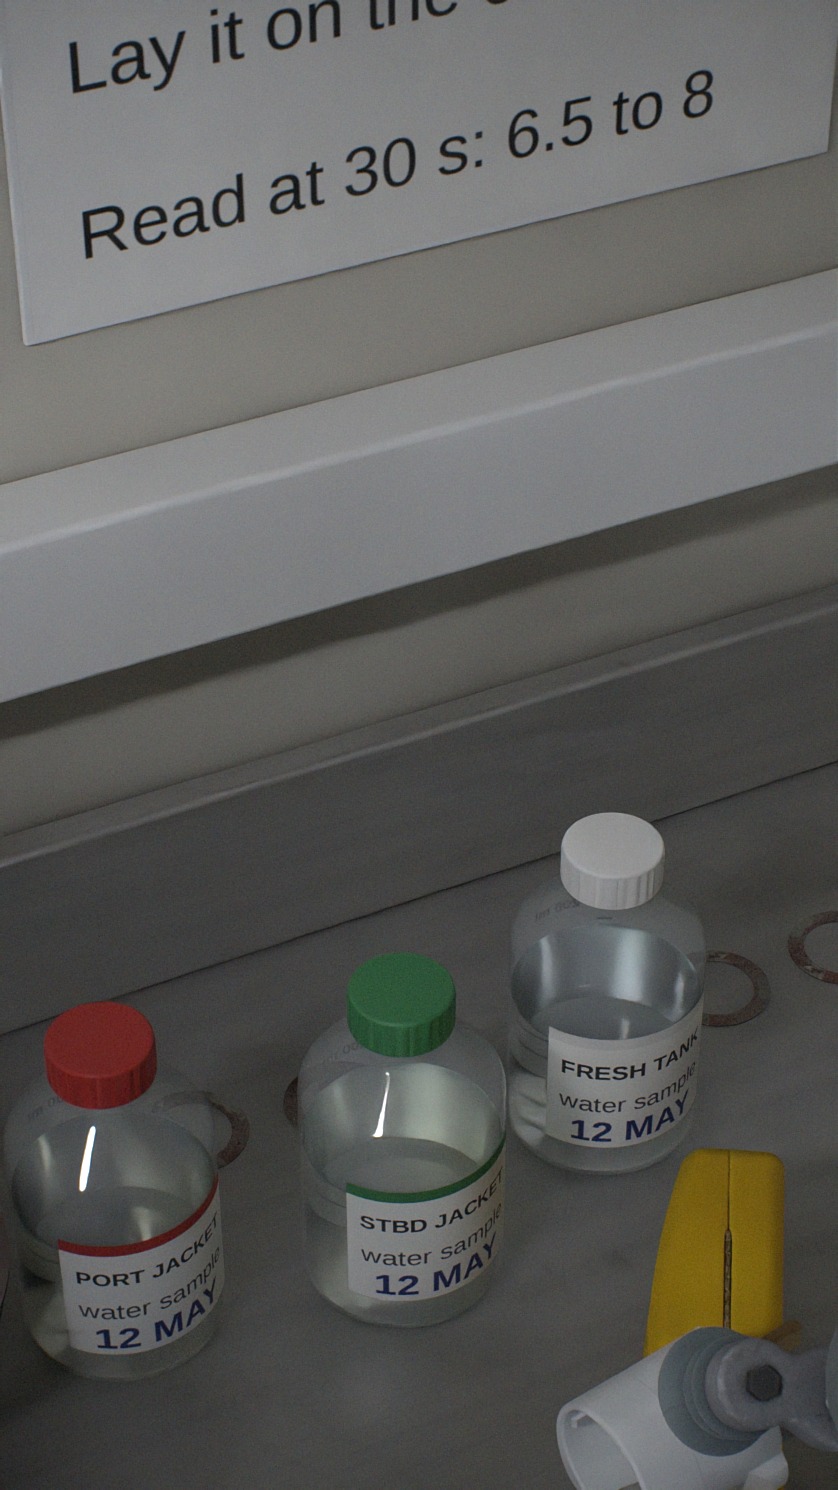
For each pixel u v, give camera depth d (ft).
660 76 3.160
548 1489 2.980
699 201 3.297
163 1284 2.998
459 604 3.485
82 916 3.428
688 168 3.249
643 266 3.315
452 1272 3.092
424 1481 2.988
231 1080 3.428
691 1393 2.462
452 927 3.631
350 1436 3.032
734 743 3.762
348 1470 2.998
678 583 3.628
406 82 3.020
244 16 2.892
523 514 3.291
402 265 3.165
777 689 3.740
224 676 3.386
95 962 3.480
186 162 2.958
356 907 3.624
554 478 3.281
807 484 3.630
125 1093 2.893
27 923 3.396
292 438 3.155
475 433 3.193
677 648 3.633
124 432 3.128
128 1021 2.927
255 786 3.435
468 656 3.540
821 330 3.336
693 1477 2.613
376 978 2.975
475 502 3.250
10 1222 3.258
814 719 3.805
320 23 2.935
